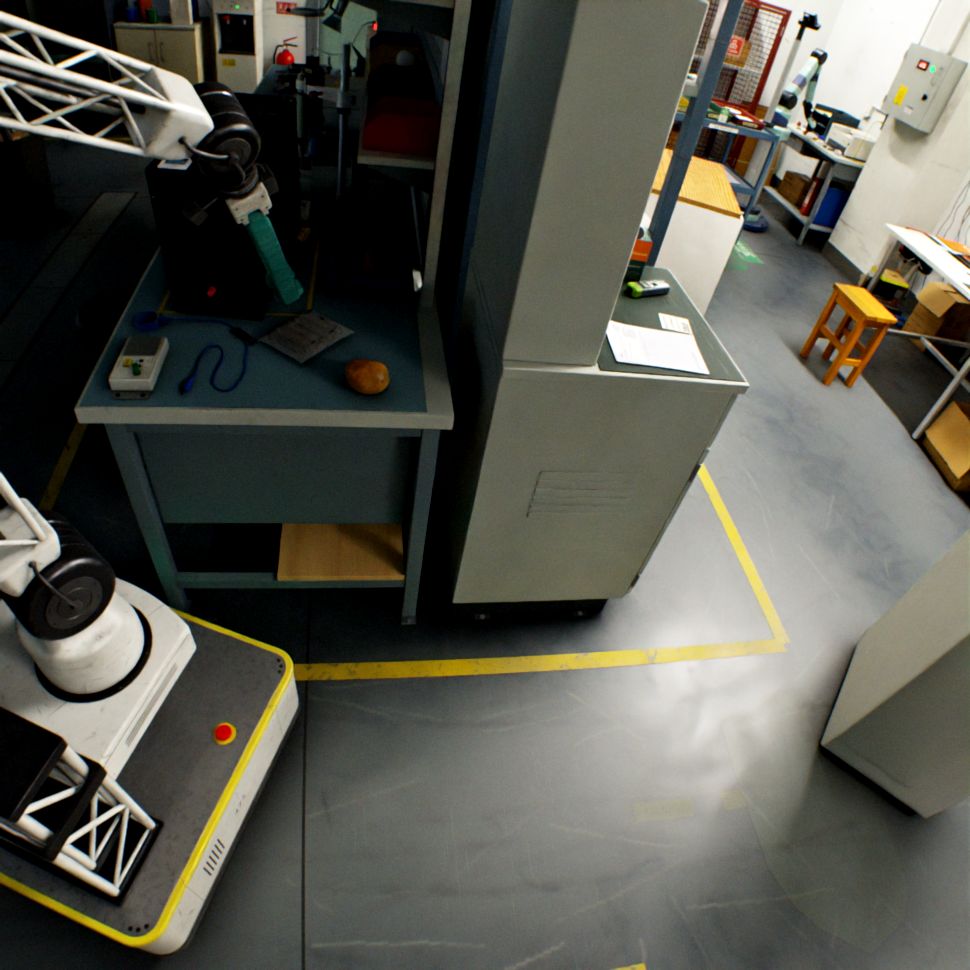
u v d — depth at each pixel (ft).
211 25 13.911
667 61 2.765
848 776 5.501
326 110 7.721
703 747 5.538
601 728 5.535
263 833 4.471
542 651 5.997
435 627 5.992
